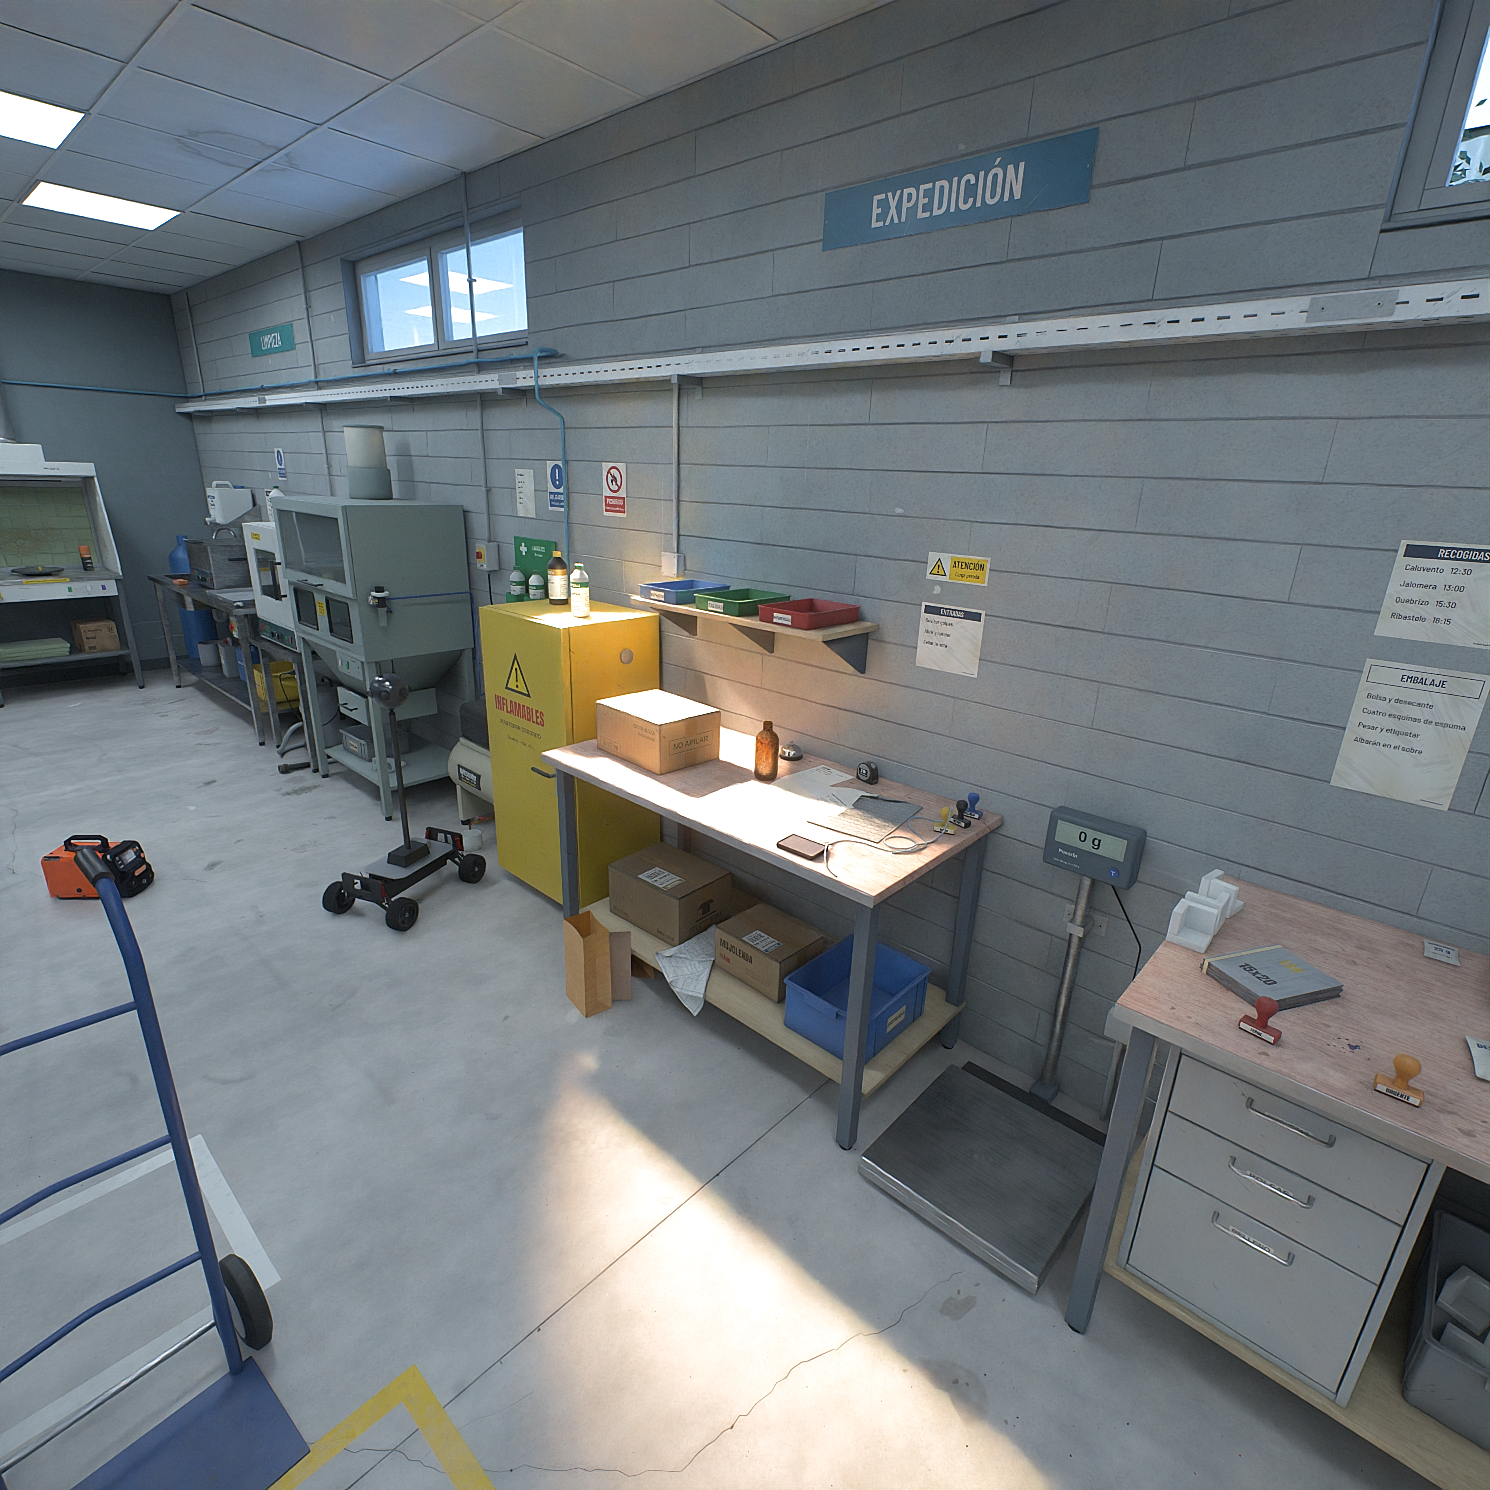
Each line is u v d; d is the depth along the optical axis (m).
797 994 2.395
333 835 4.008
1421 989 1.576
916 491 2.368
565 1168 2.154
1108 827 2.103
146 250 5.027
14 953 2.979
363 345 4.585
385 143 3.185
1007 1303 1.843
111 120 3.062
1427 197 1.565
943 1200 2.004
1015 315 2.071
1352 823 1.819
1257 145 1.669
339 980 2.895
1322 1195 1.433
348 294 4.470
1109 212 1.876
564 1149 2.214
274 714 5.098
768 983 2.582
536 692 3.098
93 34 2.434
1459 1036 1.442
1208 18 1.677
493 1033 2.655
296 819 4.169
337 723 4.953
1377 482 1.659
